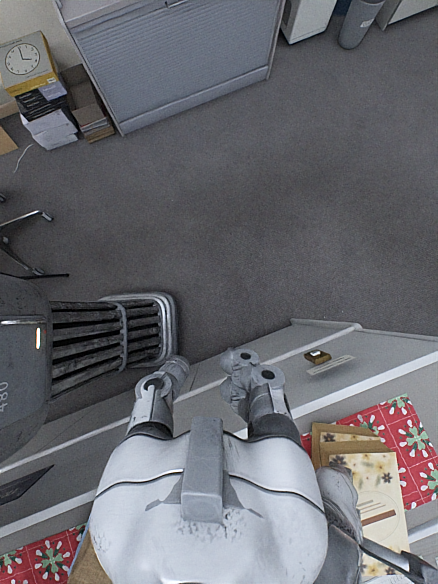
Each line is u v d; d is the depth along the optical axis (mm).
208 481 81
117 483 103
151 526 85
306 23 1648
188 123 1730
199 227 1635
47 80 1344
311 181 1641
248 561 77
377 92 1699
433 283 1528
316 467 420
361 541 232
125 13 1128
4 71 1326
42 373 458
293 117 1703
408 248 1560
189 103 1702
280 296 1557
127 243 1642
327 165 1650
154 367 1417
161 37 1278
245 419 174
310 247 1587
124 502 97
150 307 1237
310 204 1622
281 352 912
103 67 1307
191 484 81
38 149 1754
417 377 460
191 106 1732
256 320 1545
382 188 1615
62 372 578
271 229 1612
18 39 1348
